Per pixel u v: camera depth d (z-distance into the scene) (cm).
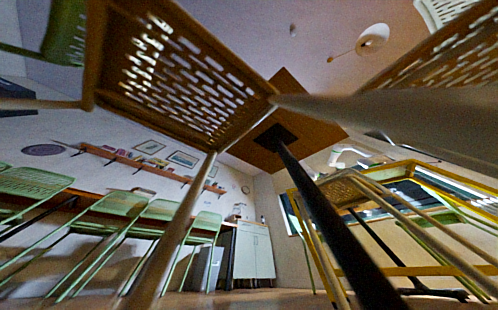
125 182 180.4
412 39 182.8
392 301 13.0
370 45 140.4
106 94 26.1
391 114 5.1
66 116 203.7
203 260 144.3
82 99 26.7
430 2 36.2
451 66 25.2
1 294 83.4
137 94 29.0
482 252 38.7
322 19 168.3
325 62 201.9
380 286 14.1
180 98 29.4
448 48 23.3
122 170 190.7
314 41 183.9
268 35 179.2
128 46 23.1
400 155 177.1
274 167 87.9
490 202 98.5
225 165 378.4
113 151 190.4
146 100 29.9
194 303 64.0
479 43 20.5
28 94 152.8
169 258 14.2
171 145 302.3
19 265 94.2
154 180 208.7
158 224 163.4
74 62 35.7
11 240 99.6
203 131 36.3
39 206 118.8
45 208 120.0
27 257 98.2
